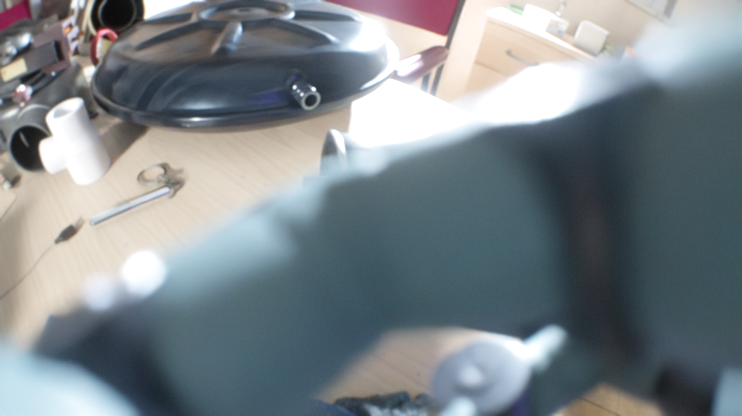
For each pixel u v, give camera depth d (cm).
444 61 83.2
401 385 16.1
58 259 16.3
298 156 28.0
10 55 17.1
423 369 16.9
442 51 80.1
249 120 23.0
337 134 17.7
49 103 20.1
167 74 21.4
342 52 27.6
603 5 82.2
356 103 36.2
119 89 21.7
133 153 25.0
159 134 27.3
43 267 15.5
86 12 34.8
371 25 35.6
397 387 16.0
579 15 89.5
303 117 27.2
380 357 17.1
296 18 31.9
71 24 22.5
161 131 27.7
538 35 76.4
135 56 22.3
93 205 20.2
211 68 22.1
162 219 20.8
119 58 22.5
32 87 21.1
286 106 24.1
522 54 83.0
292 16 31.7
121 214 19.6
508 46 83.8
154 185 22.8
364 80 29.3
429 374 16.8
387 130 33.2
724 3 50.0
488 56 88.9
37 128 23.0
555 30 81.4
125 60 22.1
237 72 22.5
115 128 27.1
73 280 15.8
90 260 17.1
